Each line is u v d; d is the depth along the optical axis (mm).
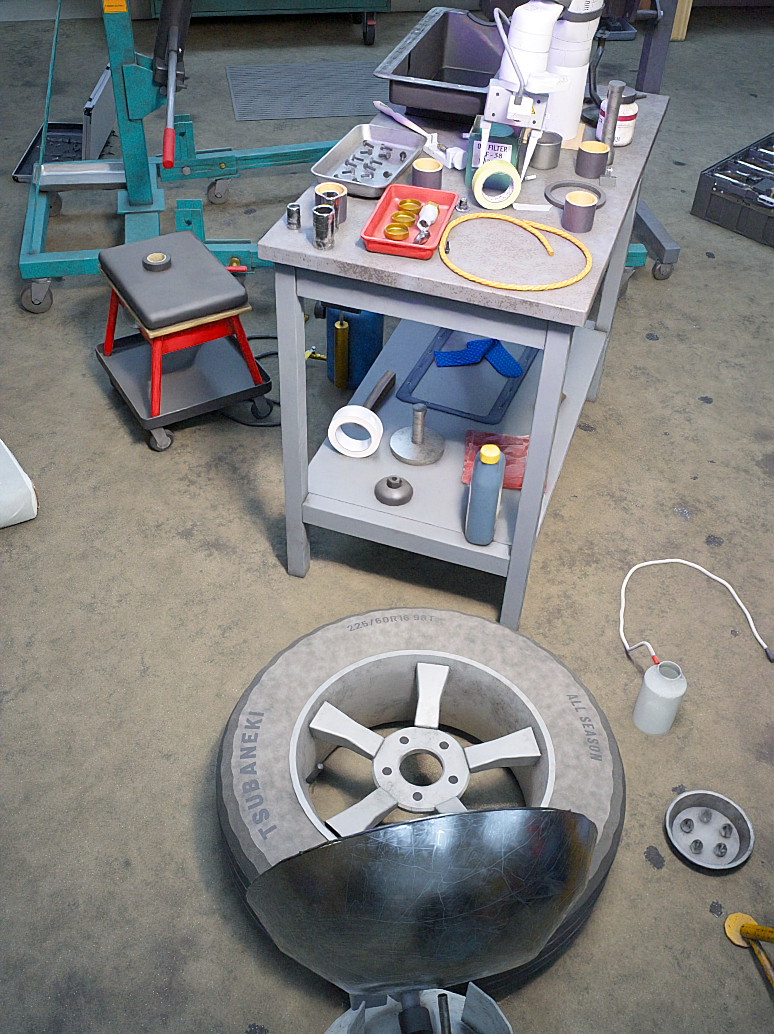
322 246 1672
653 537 2370
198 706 1984
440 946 891
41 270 2865
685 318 3065
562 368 1672
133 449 2536
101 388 2714
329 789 1861
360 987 947
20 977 1593
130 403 2469
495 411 2330
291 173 3685
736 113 4255
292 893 912
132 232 2984
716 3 5289
